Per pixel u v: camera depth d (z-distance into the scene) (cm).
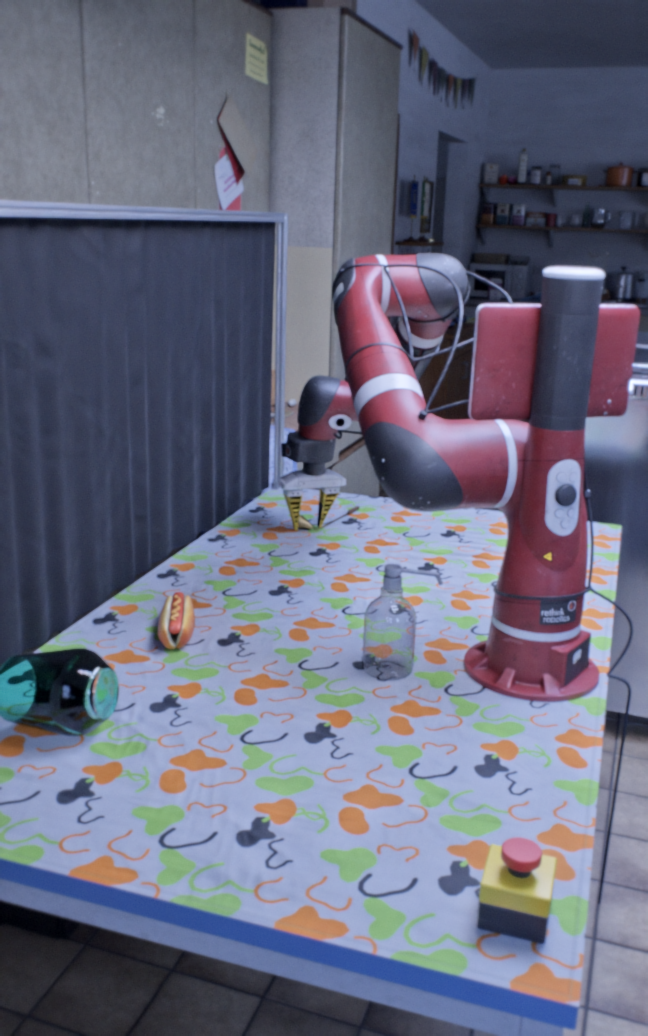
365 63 289.2
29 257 137.2
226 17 249.1
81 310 151.6
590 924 210.9
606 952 202.9
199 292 191.7
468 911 96.2
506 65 733.5
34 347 141.1
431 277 160.4
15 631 145.2
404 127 543.0
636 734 290.8
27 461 142.0
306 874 100.8
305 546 201.3
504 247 789.1
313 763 121.3
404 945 91.4
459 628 163.2
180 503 195.8
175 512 195.1
